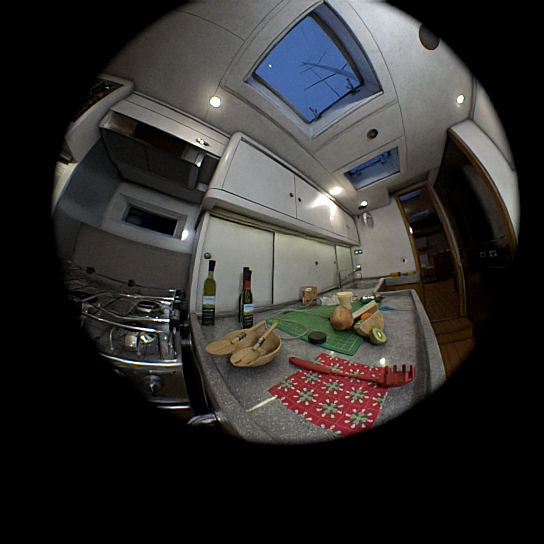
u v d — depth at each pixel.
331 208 1.392
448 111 0.341
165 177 0.643
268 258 0.836
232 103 0.562
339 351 0.232
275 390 0.115
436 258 2.079
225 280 0.588
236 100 0.549
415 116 0.498
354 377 0.118
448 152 0.580
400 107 0.485
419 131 0.584
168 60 0.236
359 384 0.101
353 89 0.598
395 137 0.695
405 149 0.763
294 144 0.864
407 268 1.220
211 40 0.228
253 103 0.574
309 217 0.985
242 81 0.451
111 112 0.200
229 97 0.526
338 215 1.492
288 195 0.884
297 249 1.041
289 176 0.980
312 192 1.173
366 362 0.161
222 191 0.537
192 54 0.262
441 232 2.462
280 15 0.166
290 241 1.014
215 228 0.651
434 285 1.730
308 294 0.745
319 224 1.065
